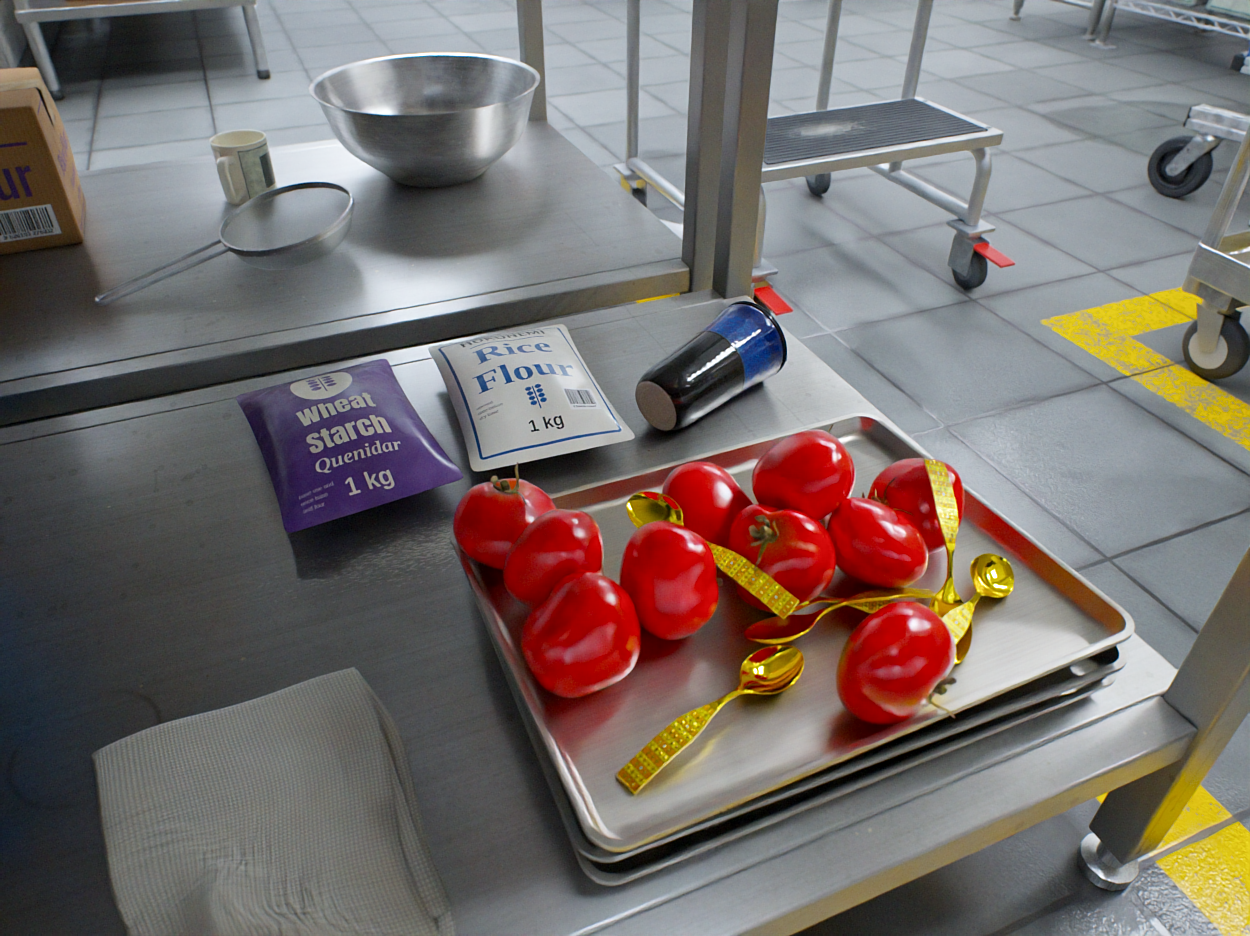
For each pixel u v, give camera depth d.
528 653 0.573
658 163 2.180
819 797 0.563
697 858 0.555
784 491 0.644
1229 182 1.259
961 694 0.593
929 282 1.667
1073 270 1.705
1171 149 1.952
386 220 1.350
